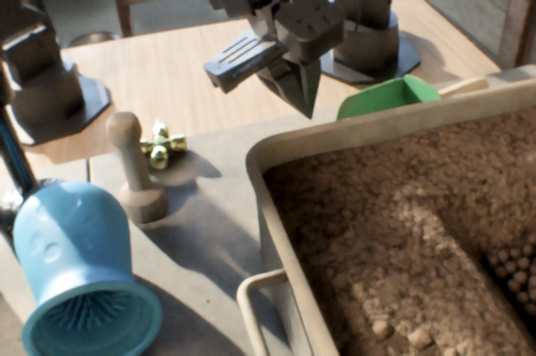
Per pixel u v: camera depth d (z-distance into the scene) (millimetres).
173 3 3013
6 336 474
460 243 406
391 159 475
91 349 445
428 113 489
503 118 513
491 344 326
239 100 922
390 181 449
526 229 452
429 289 363
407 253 388
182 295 508
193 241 561
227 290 511
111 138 519
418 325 344
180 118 889
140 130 527
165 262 540
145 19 2867
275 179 458
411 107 486
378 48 943
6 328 481
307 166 465
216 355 458
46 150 839
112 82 989
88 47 1105
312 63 532
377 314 350
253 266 532
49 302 374
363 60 957
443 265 380
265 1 488
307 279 377
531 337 363
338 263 384
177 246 556
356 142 484
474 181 445
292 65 566
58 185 473
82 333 450
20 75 833
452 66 984
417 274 373
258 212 460
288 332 450
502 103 512
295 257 359
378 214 421
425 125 498
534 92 516
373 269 375
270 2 481
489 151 473
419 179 447
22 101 843
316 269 382
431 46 1046
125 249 463
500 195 447
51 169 660
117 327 456
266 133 698
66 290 376
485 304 348
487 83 702
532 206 453
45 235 435
